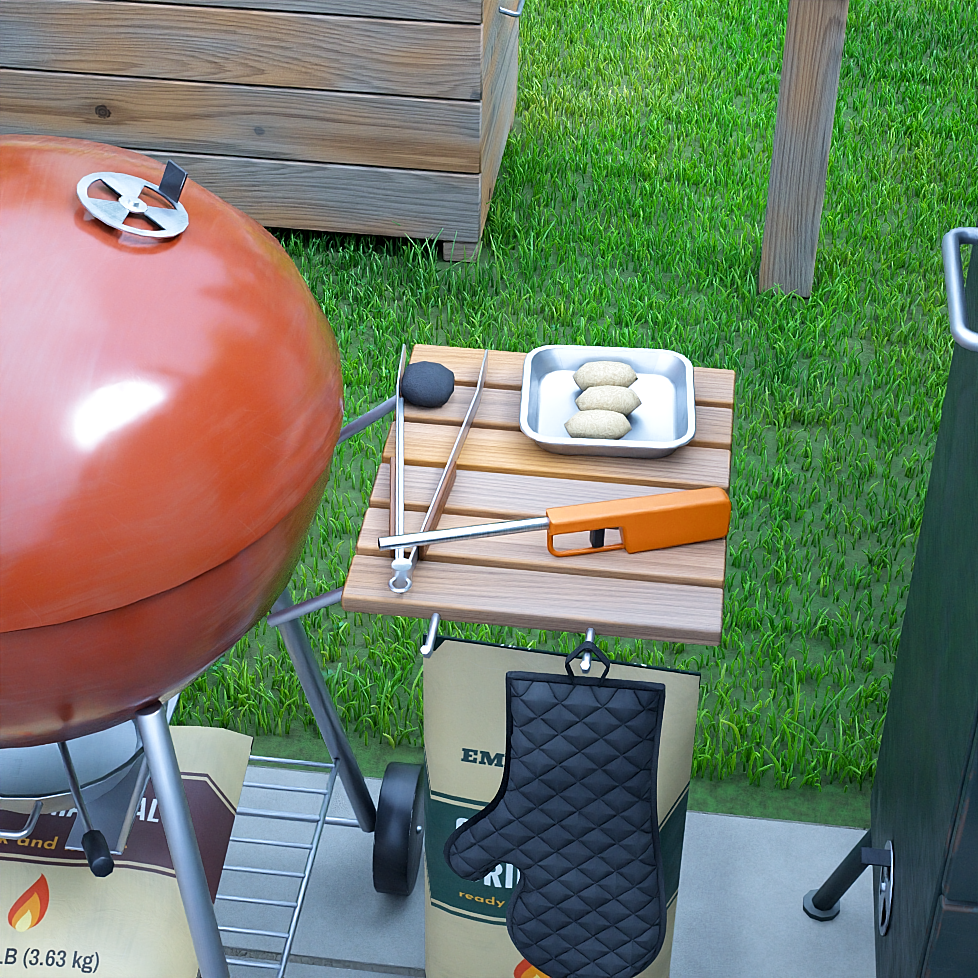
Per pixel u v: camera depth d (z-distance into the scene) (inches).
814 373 124.81
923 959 66.57
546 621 60.59
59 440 57.43
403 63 128.18
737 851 94.03
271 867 92.86
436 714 76.57
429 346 72.16
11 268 59.65
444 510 64.77
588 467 66.44
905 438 120.36
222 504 60.00
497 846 64.51
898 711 78.59
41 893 75.00
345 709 100.58
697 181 145.56
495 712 76.07
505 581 61.67
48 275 59.71
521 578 61.80
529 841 64.18
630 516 61.78
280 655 103.20
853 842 94.58
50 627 58.71
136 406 58.56
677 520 62.30
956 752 62.71
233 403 60.42
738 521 113.43
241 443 60.46
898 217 142.23
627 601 60.99
